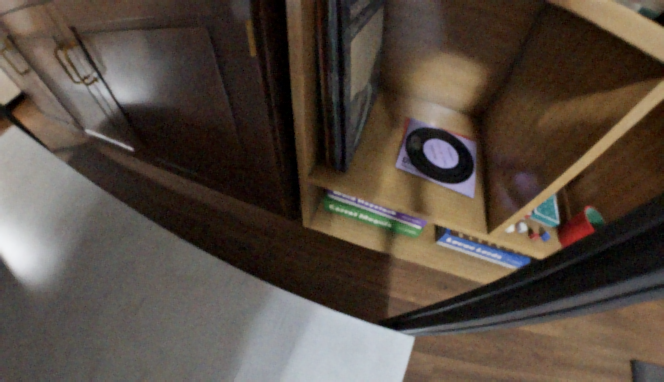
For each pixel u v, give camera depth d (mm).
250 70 283
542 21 334
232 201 786
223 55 274
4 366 256
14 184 510
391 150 525
